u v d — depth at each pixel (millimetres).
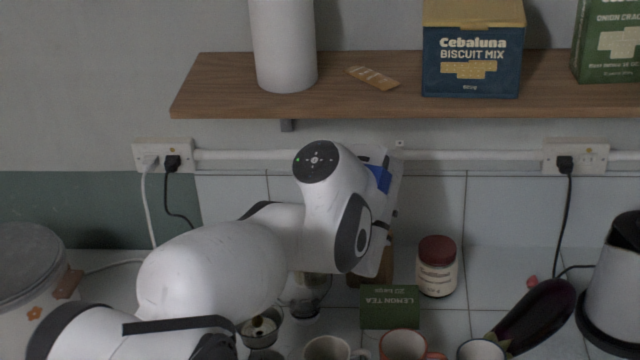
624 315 1248
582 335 1328
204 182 1502
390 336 1234
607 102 1122
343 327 1371
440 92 1150
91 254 1580
